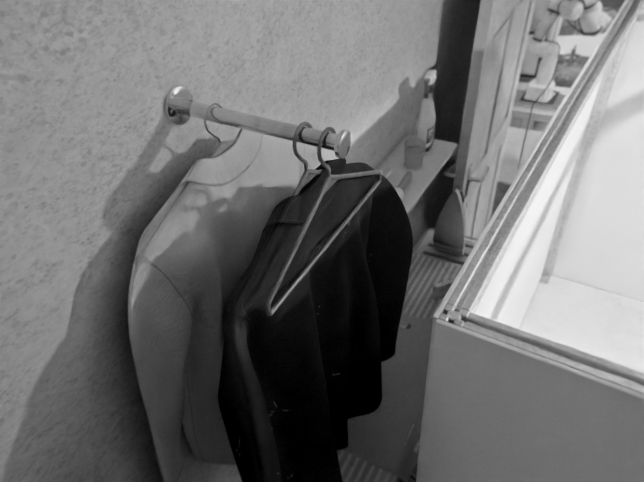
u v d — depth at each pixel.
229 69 1.030
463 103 2.628
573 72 3.562
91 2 0.752
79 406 0.939
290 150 1.089
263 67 1.122
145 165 0.909
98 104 0.800
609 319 1.953
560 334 1.908
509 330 0.654
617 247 1.940
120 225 0.898
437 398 0.756
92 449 1.000
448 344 0.682
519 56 2.623
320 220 0.928
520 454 0.733
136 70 0.842
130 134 0.864
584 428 0.647
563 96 3.230
